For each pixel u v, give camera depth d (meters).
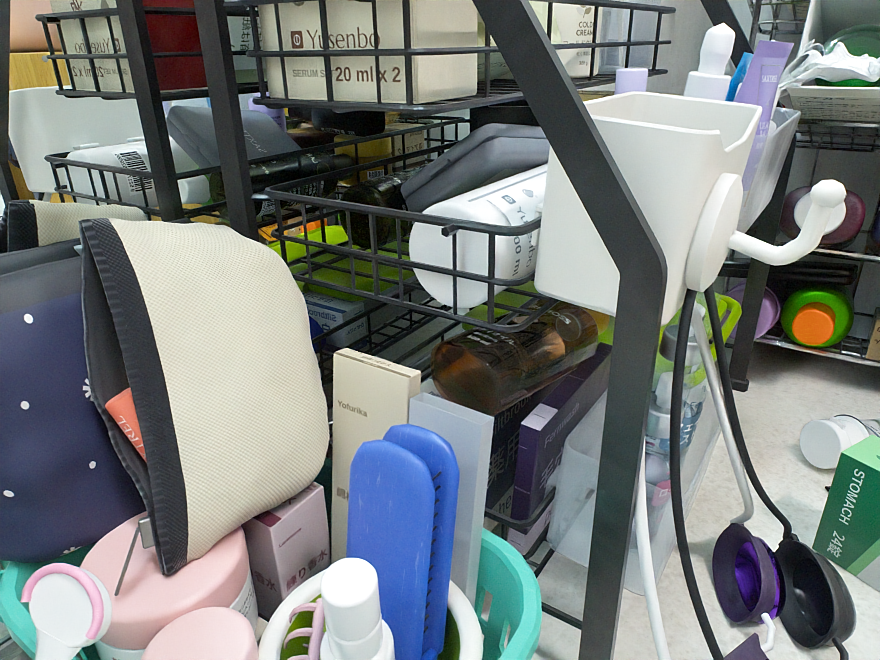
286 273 0.306
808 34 0.453
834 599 0.316
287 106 0.294
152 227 0.281
